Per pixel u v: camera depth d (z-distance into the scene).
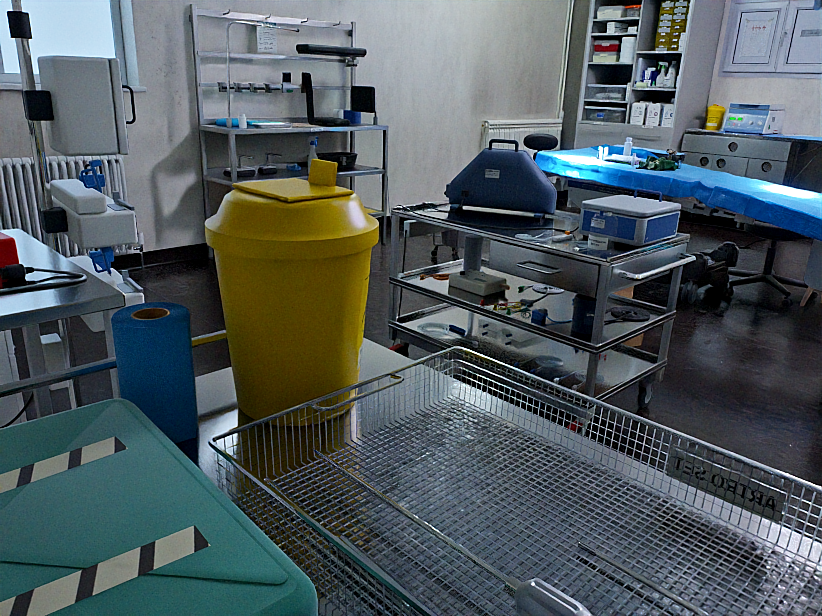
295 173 4.583
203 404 0.574
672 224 2.335
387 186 5.515
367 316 3.563
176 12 4.033
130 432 0.409
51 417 0.425
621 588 0.376
